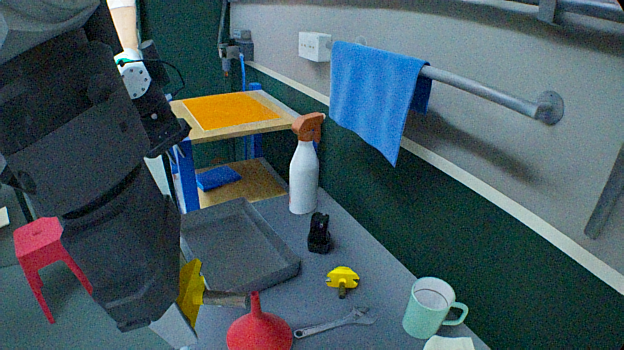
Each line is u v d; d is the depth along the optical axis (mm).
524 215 448
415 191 677
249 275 666
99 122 141
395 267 702
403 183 707
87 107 134
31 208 2021
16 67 110
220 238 765
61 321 1363
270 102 1133
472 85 402
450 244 610
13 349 1134
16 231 1302
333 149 949
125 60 512
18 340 1186
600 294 328
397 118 544
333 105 721
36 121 116
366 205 855
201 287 278
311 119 769
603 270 324
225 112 1006
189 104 1081
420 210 674
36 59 115
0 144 118
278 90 1220
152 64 560
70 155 132
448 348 507
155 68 568
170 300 180
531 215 435
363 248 757
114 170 152
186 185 825
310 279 666
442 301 551
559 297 394
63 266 1725
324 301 615
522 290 463
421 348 516
